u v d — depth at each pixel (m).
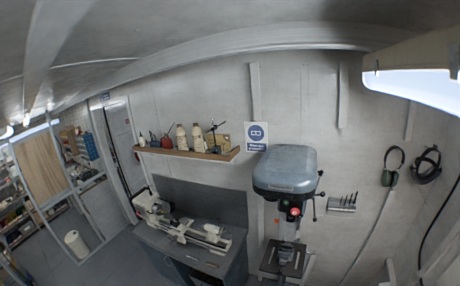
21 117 0.864
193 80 1.072
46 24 0.069
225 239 1.147
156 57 0.624
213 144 1.151
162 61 0.620
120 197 2.289
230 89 0.998
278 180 0.624
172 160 1.437
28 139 1.094
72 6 0.070
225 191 1.276
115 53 0.462
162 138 1.289
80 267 1.547
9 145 0.845
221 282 1.418
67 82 0.583
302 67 0.788
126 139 2.427
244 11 0.330
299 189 0.595
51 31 0.084
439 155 0.512
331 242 1.105
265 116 0.977
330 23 0.356
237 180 1.232
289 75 0.835
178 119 1.243
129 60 0.612
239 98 0.998
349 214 0.968
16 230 1.549
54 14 0.065
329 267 1.207
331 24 0.357
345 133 0.821
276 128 0.977
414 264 0.584
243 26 0.447
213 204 1.388
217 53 0.505
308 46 0.404
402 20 0.214
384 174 0.728
